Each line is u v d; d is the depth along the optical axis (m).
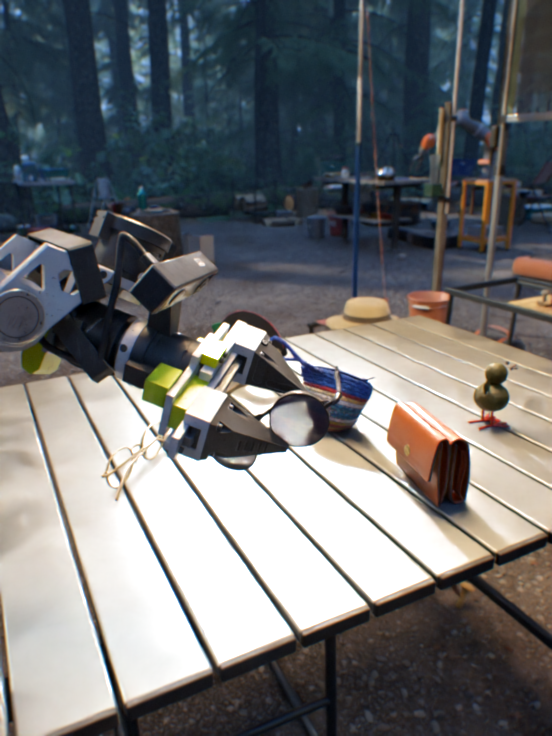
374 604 0.507
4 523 0.626
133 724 0.881
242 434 0.462
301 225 8.841
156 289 0.450
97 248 0.519
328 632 0.486
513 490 0.664
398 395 0.923
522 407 0.872
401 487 0.675
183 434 0.444
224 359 0.533
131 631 0.481
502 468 0.709
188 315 4.178
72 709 0.415
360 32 3.233
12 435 0.821
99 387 0.981
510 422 0.825
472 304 4.299
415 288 4.805
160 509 0.644
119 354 0.506
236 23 13.128
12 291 0.439
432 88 22.123
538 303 2.274
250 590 0.523
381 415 0.856
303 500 0.654
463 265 5.685
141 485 0.691
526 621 1.148
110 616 0.497
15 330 0.448
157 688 0.430
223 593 0.520
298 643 1.396
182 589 0.526
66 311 0.472
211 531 0.605
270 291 4.826
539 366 1.029
